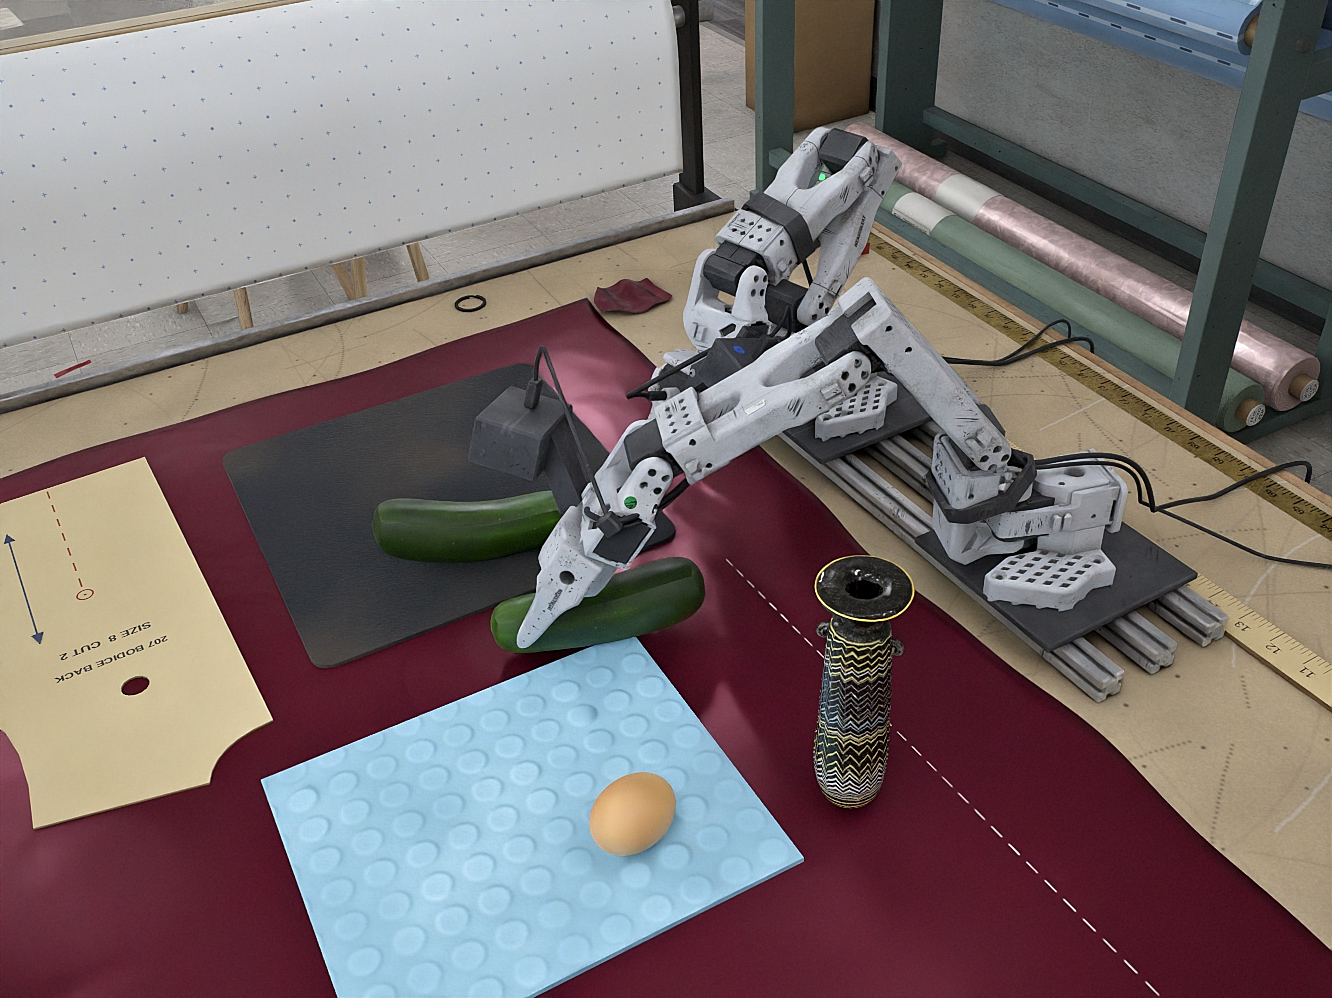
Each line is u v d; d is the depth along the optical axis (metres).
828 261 0.941
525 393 0.845
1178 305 2.694
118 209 1.149
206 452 1.099
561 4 1.268
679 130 1.382
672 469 0.776
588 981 0.680
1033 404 1.097
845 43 3.883
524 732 0.818
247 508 1.026
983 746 0.795
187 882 0.744
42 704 0.863
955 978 0.671
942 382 0.753
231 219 1.201
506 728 0.821
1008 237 3.061
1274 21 1.960
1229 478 1.001
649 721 0.820
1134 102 3.130
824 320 0.776
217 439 1.114
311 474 1.060
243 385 1.186
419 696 0.853
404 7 1.220
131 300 1.196
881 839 0.743
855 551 0.951
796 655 0.867
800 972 0.678
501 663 0.875
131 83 1.124
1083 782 0.769
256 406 1.154
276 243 1.234
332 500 1.029
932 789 0.770
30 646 0.910
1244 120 2.062
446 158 1.271
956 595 0.908
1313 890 0.704
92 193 1.131
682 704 0.830
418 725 0.827
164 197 1.162
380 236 1.281
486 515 0.934
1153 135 3.110
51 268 1.148
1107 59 3.163
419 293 1.306
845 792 0.737
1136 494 0.990
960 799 0.763
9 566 0.984
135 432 1.131
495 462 0.803
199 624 0.920
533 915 0.709
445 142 1.262
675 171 1.407
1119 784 0.766
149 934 0.717
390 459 1.072
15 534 1.016
